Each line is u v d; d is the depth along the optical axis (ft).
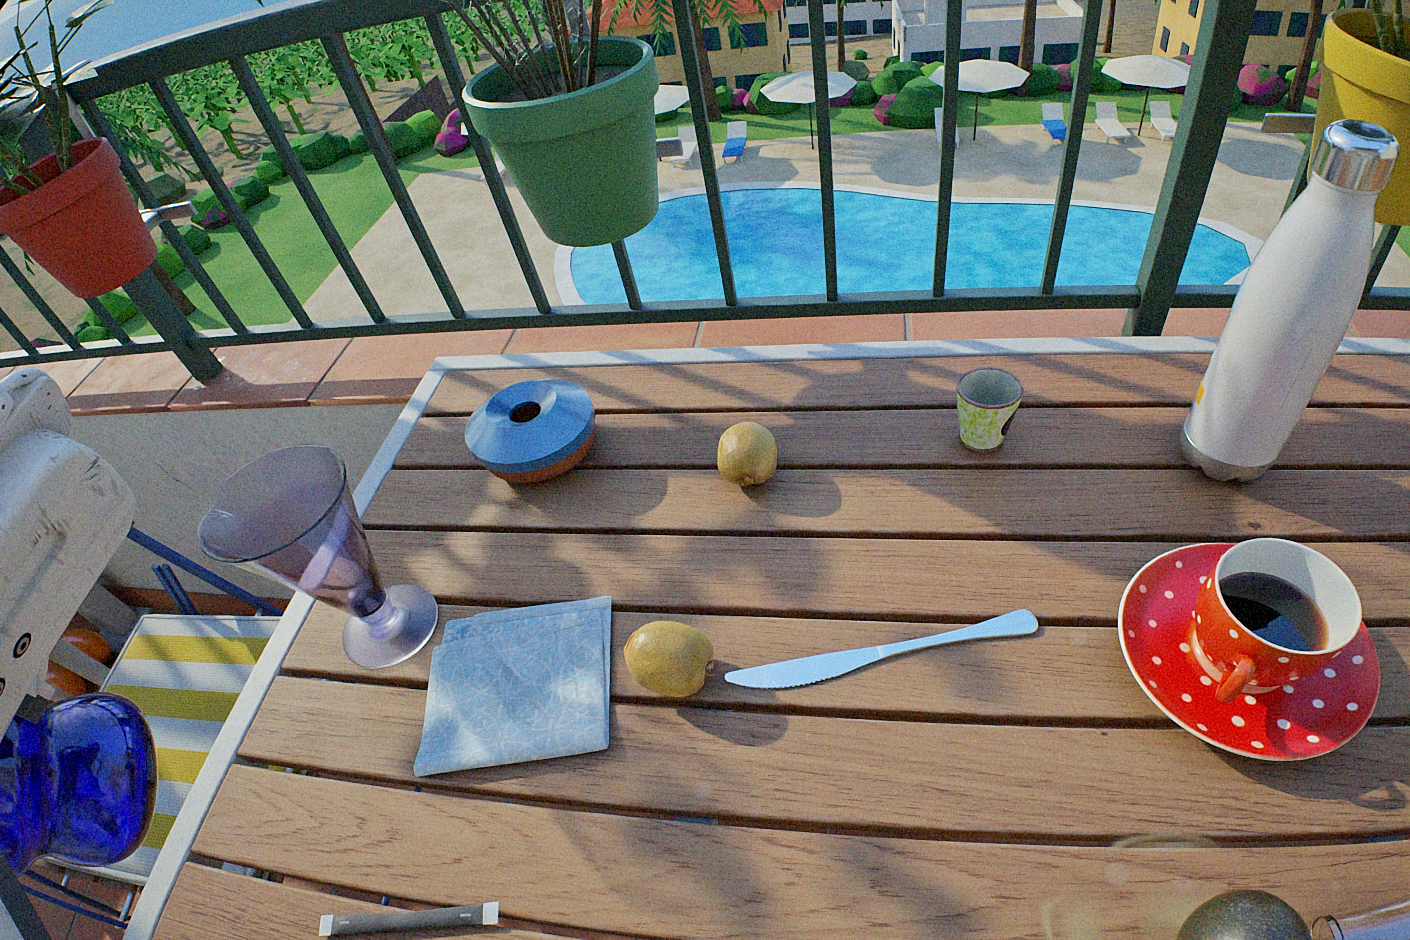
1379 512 1.611
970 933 1.183
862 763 1.414
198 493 3.813
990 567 1.677
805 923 1.233
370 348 3.292
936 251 2.437
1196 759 1.316
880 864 1.283
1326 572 1.290
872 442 1.998
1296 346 1.388
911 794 1.360
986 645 1.547
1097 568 1.634
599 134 1.754
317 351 3.348
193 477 3.697
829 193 2.326
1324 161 1.184
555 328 3.185
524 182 1.887
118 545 0.743
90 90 2.198
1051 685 1.465
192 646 2.824
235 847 1.442
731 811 1.386
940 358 2.197
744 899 1.274
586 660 1.634
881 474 1.914
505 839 1.401
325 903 1.346
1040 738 1.395
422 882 1.359
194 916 1.344
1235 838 1.222
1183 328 2.641
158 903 1.369
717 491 1.952
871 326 2.889
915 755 1.410
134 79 2.166
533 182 1.866
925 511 1.812
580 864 1.352
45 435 0.578
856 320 2.929
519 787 1.472
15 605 0.587
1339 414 1.833
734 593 1.724
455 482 2.116
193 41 2.060
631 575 1.801
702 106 2.157
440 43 2.080
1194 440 1.719
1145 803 1.280
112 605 4.848
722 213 2.444
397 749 1.562
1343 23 1.575
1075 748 1.371
